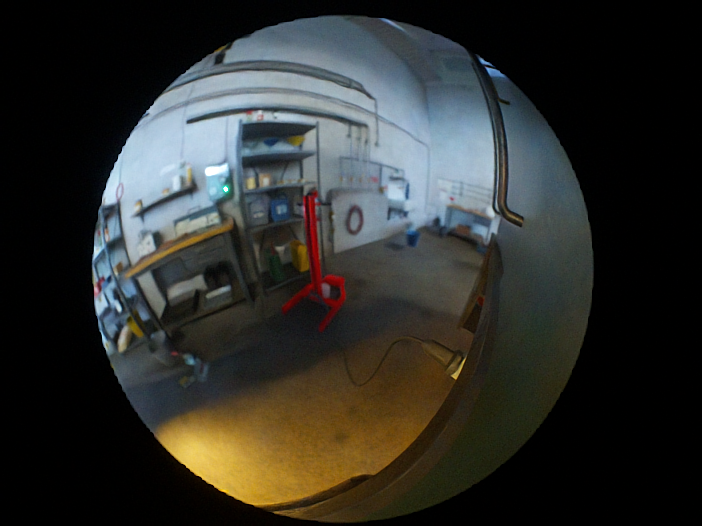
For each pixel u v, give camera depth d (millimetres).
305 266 1872
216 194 1093
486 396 70
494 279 281
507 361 74
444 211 3920
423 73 1474
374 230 3022
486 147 1979
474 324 777
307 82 1006
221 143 928
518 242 173
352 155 2028
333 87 1228
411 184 3283
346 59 896
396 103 1950
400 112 2127
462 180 3067
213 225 1114
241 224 1504
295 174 1668
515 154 161
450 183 3404
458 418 74
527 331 63
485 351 133
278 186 1233
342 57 840
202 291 1337
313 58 709
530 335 55
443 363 223
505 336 111
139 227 548
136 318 466
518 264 152
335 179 2047
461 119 2044
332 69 985
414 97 2098
